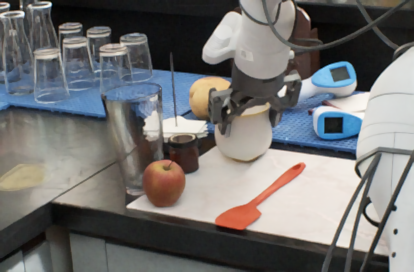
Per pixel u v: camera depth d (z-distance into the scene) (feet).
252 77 4.795
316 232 4.555
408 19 6.078
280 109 5.185
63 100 6.489
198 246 4.716
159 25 7.050
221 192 5.034
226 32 4.855
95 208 4.972
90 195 5.124
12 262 5.062
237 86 4.914
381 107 3.207
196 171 5.307
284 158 5.397
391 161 3.109
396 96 3.190
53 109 6.381
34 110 6.435
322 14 6.344
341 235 4.512
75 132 6.006
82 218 5.019
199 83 5.899
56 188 5.236
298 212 4.762
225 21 4.891
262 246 4.537
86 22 7.353
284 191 4.997
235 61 4.836
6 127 6.166
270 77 4.793
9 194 5.201
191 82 6.672
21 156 5.695
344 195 4.908
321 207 4.798
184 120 5.767
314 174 5.171
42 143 5.868
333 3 6.299
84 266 5.276
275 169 5.265
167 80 6.747
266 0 4.319
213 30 6.849
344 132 5.510
